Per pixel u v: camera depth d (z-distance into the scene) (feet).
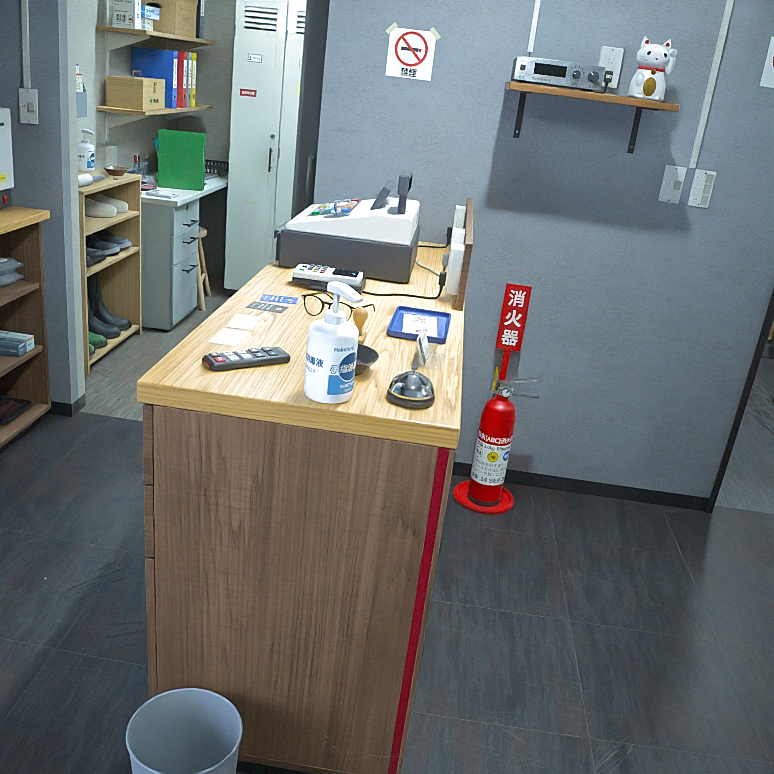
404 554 4.429
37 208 9.098
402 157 8.454
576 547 8.564
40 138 8.780
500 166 8.380
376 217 6.593
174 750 5.037
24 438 9.432
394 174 8.531
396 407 4.261
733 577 8.322
